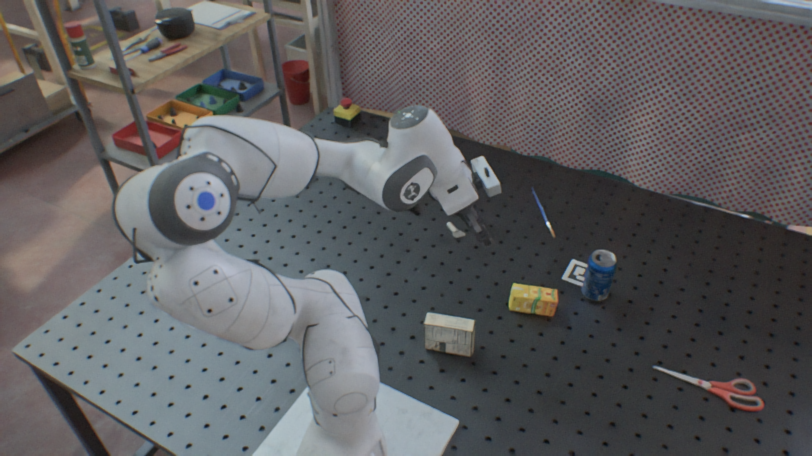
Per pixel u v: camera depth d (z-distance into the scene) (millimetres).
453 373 1321
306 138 903
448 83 1990
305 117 3825
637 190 1808
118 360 1365
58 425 2184
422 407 1242
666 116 1664
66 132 3743
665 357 1342
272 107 3932
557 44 1718
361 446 1070
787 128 1546
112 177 2694
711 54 1530
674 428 1210
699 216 1711
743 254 1589
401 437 1191
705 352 1350
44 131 3758
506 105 1918
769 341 1370
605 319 1429
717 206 1817
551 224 1697
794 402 1249
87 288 2709
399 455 1163
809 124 1510
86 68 2366
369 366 879
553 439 1197
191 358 1366
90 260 2850
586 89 1740
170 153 2591
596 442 1190
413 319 1441
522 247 1626
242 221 1733
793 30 1404
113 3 5438
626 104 1723
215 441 1208
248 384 1309
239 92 2888
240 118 846
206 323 794
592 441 1192
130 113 3909
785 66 1454
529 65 1782
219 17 2742
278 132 861
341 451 1056
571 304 1467
